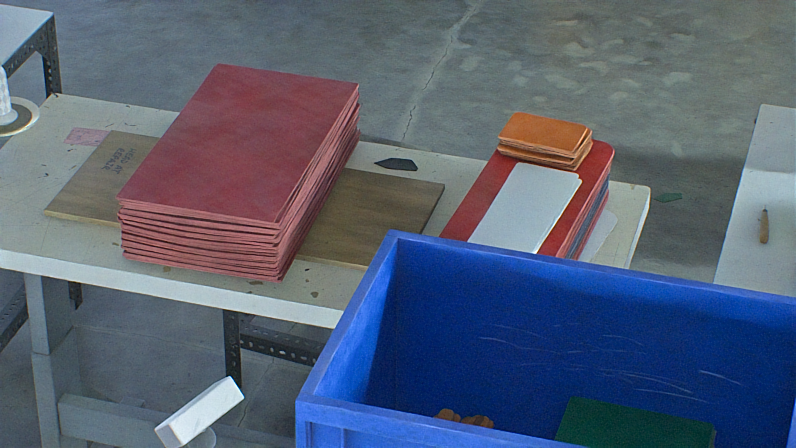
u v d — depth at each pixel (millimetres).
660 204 4809
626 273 2497
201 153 3251
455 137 5088
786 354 2485
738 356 2508
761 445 2575
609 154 3331
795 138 3584
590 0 5806
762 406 2540
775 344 2481
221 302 3160
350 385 2447
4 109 3124
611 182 3442
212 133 3310
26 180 3431
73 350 3611
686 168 4961
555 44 5554
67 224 3308
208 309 4402
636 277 2490
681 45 5556
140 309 4400
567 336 2573
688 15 5725
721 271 3200
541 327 2577
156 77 5361
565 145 3279
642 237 4678
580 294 2530
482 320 2600
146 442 3559
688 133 5117
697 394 2561
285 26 5638
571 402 2575
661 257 4603
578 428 2528
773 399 2529
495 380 2649
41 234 3280
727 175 4932
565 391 2624
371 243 3243
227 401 1788
